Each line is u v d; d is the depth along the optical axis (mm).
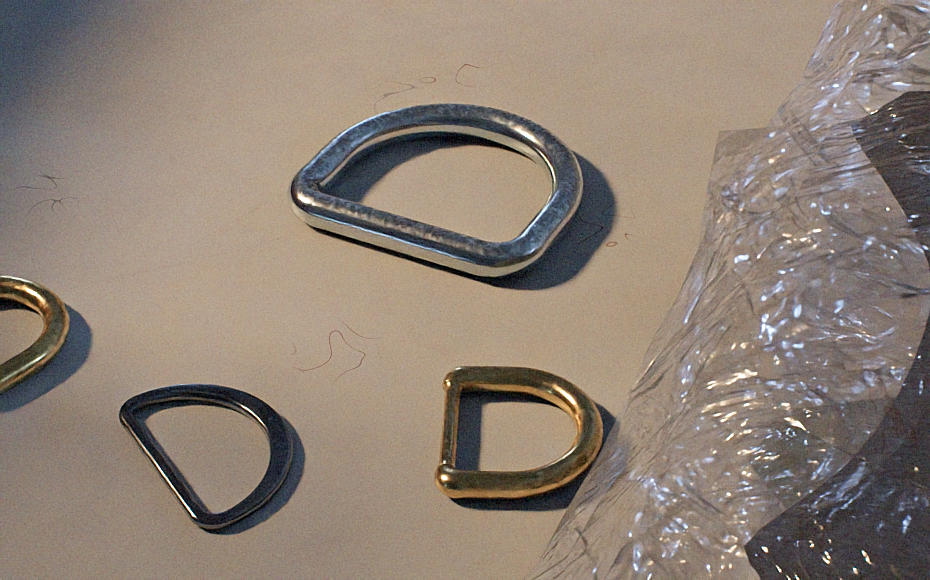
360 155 467
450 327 419
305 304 426
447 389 396
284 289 431
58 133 483
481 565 362
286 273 435
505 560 363
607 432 391
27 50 516
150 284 433
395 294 429
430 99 493
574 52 510
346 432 393
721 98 490
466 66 505
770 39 513
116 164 472
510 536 368
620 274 433
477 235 446
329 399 401
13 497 380
